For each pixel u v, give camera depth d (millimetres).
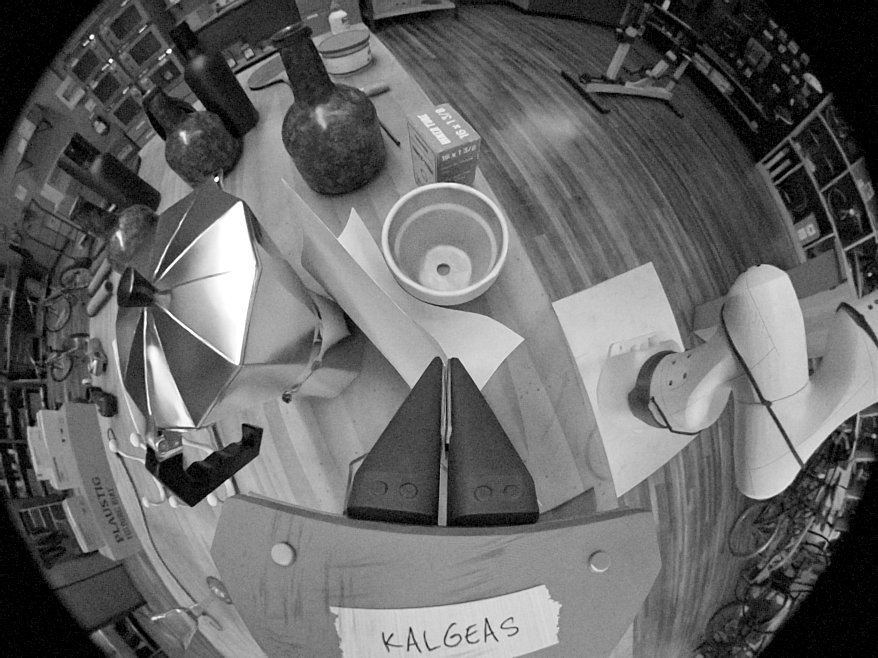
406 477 74
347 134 251
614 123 1386
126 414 304
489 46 1555
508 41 1579
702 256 1213
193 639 730
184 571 250
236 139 357
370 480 72
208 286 99
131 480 278
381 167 354
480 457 81
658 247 1225
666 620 751
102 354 313
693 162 1345
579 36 1660
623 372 419
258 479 290
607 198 1276
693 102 1525
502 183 1295
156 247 103
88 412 730
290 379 180
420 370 223
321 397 277
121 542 525
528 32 1631
